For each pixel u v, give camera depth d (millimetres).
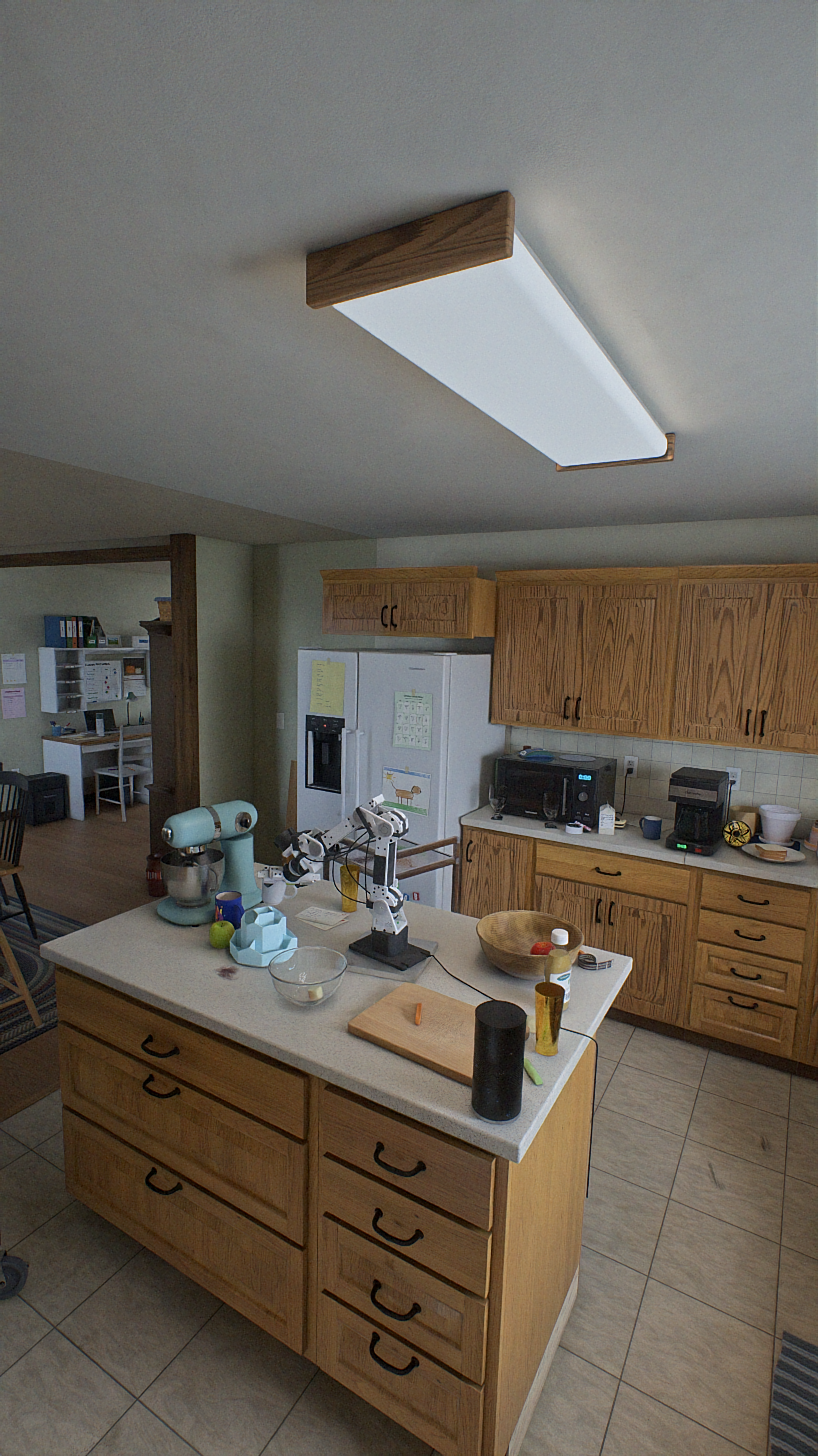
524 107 777
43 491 3119
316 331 1373
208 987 1798
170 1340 1794
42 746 6713
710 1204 2277
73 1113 2033
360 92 762
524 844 3400
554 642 3519
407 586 3604
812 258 1064
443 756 3366
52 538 4832
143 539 4609
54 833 6103
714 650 3143
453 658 3360
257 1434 1590
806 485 2582
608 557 3656
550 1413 1650
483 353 1288
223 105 787
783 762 3332
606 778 3513
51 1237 2086
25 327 1393
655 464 2336
